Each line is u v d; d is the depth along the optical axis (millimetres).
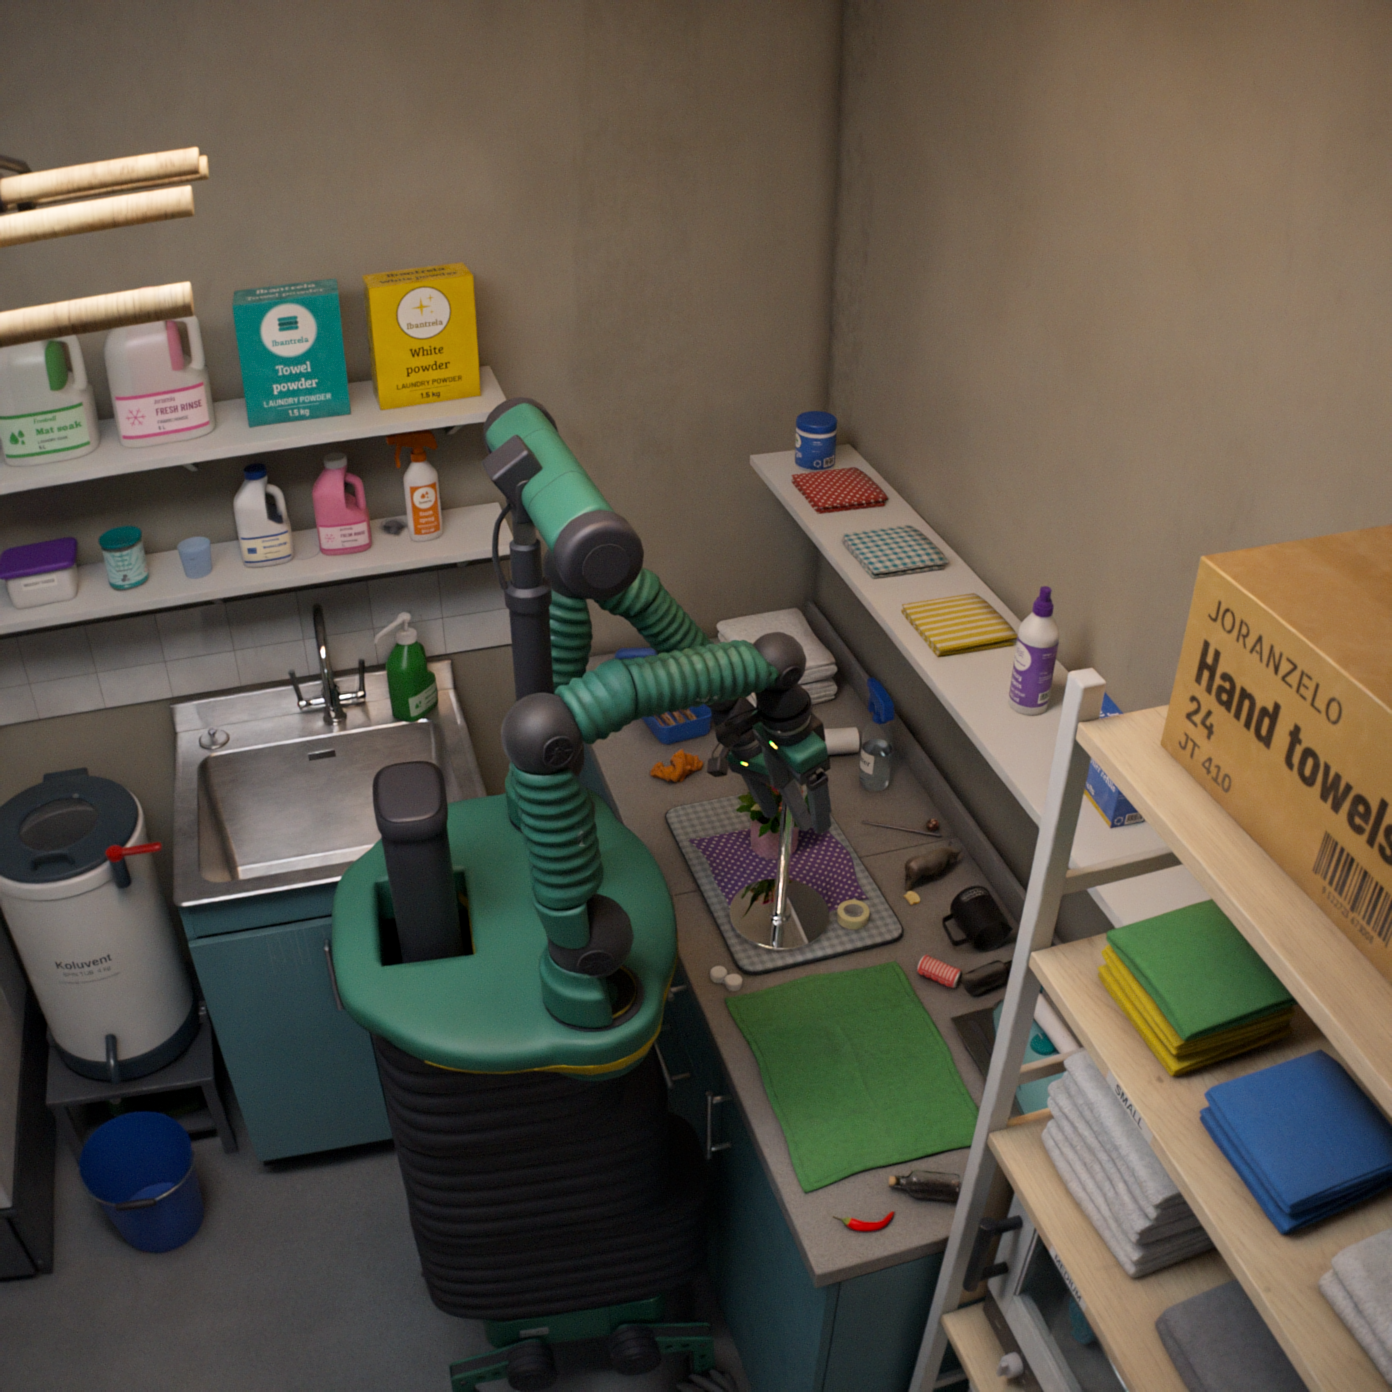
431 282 2406
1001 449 2234
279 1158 2991
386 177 2436
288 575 2606
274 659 2894
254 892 2480
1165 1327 1360
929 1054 2132
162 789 2990
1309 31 1331
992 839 2501
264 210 2401
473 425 2755
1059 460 2061
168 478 2620
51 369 2267
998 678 2122
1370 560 1148
